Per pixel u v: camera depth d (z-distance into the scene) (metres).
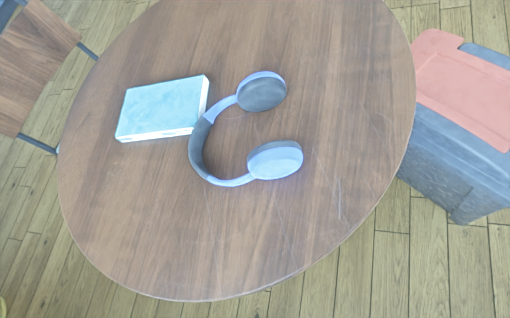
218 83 0.611
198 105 0.575
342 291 1.071
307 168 0.483
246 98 0.506
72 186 0.630
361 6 0.572
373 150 0.461
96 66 0.762
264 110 0.544
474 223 1.023
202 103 0.586
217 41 0.658
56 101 2.019
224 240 0.481
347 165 0.465
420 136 0.744
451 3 1.368
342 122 0.494
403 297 1.008
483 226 1.013
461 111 0.680
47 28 1.022
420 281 1.010
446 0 1.382
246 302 1.158
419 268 1.024
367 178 0.448
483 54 0.706
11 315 1.477
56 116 1.958
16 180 1.843
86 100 0.723
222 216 0.498
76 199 0.613
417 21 1.389
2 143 2.029
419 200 1.104
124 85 0.700
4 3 2.652
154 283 0.491
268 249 0.454
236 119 0.563
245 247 0.466
